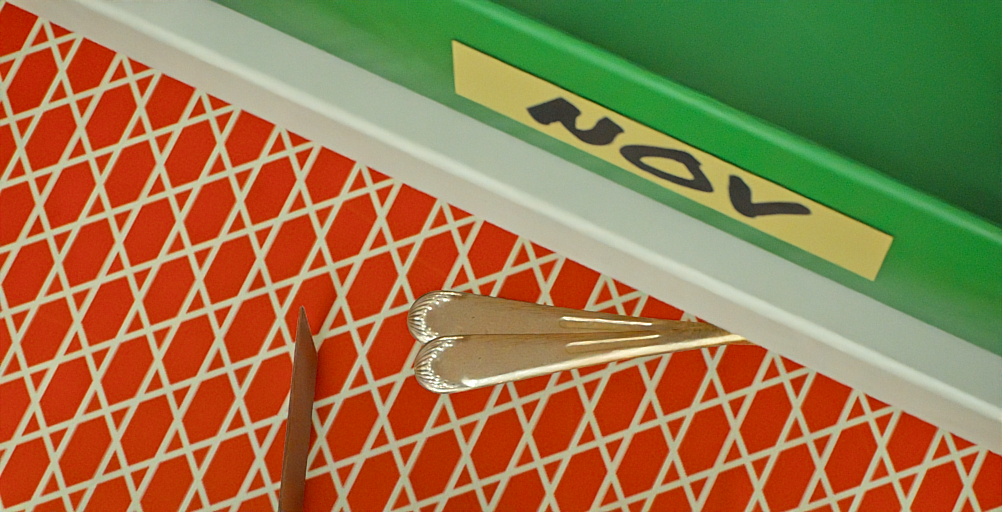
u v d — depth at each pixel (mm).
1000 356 415
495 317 832
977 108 425
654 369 830
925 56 427
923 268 394
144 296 841
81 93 857
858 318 421
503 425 828
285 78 434
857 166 375
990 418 419
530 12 431
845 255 403
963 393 418
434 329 832
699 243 425
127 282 842
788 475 821
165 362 836
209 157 850
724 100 427
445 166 430
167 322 839
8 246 846
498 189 429
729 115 377
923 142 424
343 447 828
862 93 426
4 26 863
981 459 820
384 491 824
